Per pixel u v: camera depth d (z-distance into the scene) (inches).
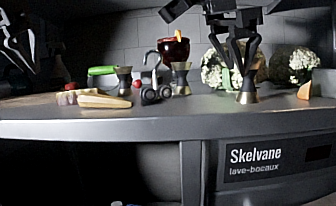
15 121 10.69
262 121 9.64
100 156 38.66
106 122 10.18
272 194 12.47
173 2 9.17
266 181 12.22
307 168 11.81
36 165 40.92
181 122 9.92
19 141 24.87
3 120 10.85
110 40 32.83
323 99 11.51
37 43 8.62
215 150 11.85
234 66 13.98
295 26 29.88
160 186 39.42
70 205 23.68
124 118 10.10
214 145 11.78
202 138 10.05
